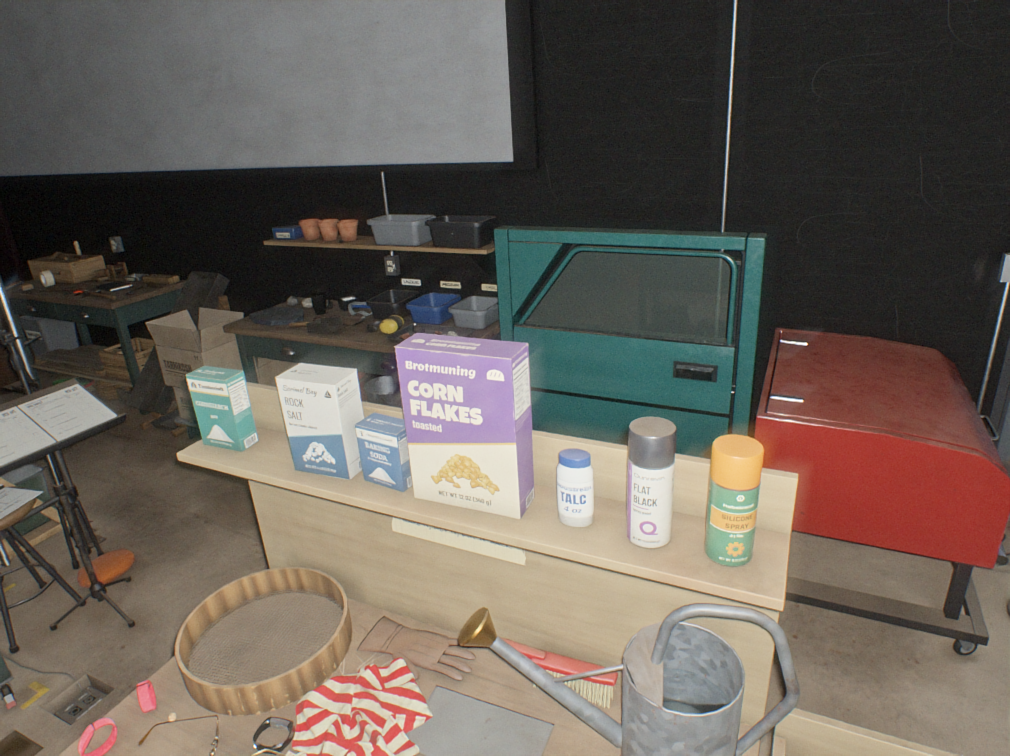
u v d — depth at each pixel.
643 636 1.019
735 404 2.674
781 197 2.727
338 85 3.412
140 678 2.223
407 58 3.191
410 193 3.498
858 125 2.513
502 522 1.014
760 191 2.754
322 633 1.353
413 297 3.548
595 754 1.077
